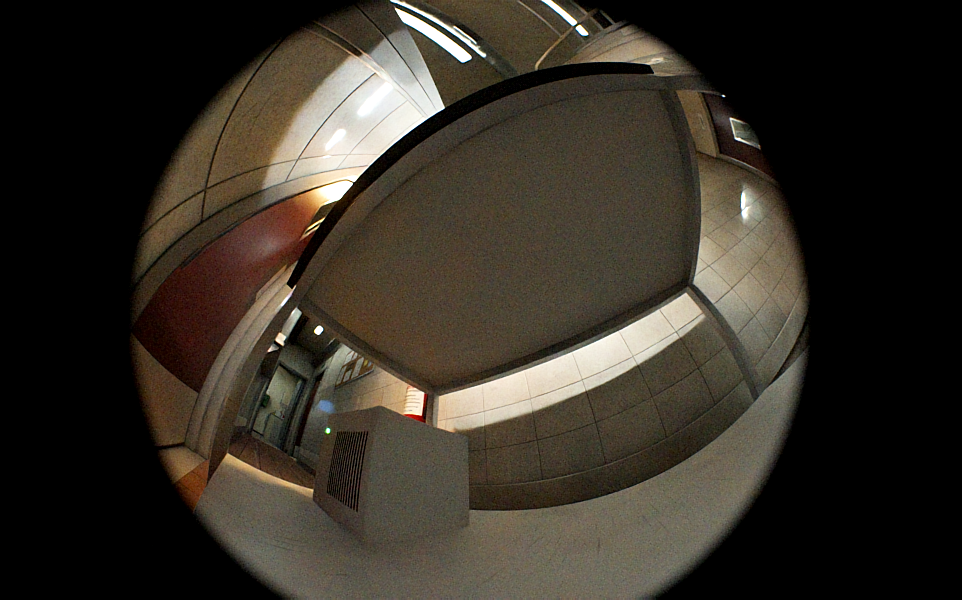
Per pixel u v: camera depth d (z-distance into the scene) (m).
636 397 0.537
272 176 0.155
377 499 0.183
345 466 0.232
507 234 0.434
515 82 0.170
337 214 0.354
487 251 0.466
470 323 0.641
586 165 0.298
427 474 0.283
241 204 0.125
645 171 0.266
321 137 0.180
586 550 0.081
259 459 0.772
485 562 0.104
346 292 0.539
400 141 0.261
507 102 0.196
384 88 0.157
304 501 0.177
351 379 2.150
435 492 0.270
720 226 0.443
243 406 0.973
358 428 0.280
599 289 0.542
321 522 0.125
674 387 0.442
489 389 0.996
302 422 2.925
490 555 0.123
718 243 0.451
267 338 0.366
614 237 0.416
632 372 0.603
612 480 0.395
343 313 0.600
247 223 0.272
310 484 0.929
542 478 0.564
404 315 0.612
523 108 0.203
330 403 2.198
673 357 0.501
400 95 0.209
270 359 1.181
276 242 0.554
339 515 0.161
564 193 0.353
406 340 0.700
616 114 0.182
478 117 0.222
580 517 0.204
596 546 0.081
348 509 0.166
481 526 0.264
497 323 0.643
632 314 0.583
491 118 0.223
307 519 0.112
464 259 0.481
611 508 0.187
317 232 0.376
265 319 0.762
